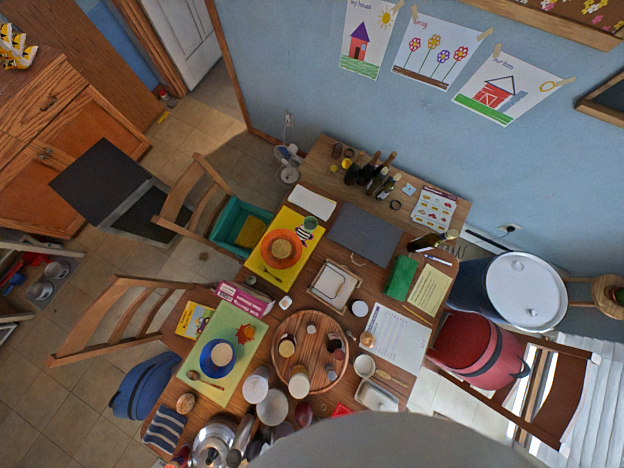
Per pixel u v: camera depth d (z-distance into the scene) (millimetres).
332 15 888
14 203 1308
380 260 970
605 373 1166
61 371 1552
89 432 1460
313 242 1010
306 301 949
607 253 1233
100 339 1603
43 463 1418
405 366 884
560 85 733
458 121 1006
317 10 898
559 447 649
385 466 111
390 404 802
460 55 795
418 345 903
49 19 1300
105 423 1472
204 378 872
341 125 1395
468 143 1075
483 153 1081
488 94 857
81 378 1540
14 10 1188
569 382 730
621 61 628
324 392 862
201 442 748
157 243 1599
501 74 785
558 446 652
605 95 698
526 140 933
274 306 944
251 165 1961
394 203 1383
